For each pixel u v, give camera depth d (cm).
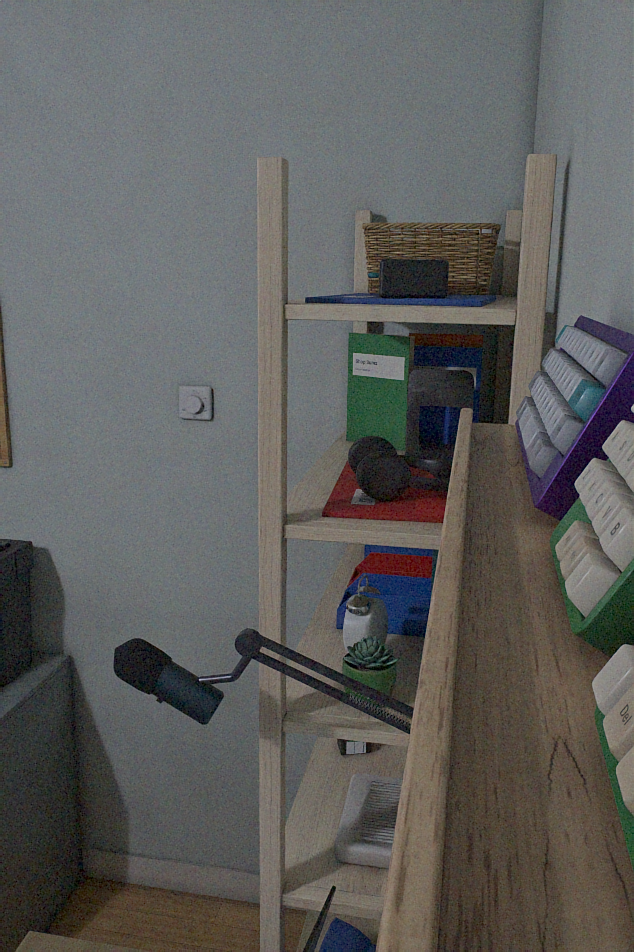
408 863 15.3
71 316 205.8
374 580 158.6
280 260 104.3
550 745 21.4
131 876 240.7
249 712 221.9
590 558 26.7
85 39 189.9
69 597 224.3
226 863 234.4
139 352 204.6
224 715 223.5
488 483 48.6
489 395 190.9
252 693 220.4
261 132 187.2
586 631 25.7
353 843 133.5
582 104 86.5
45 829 219.1
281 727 119.9
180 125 190.2
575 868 17.0
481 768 20.4
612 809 18.9
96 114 193.3
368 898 126.4
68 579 223.1
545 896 16.2
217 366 201.6
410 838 16.0
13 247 204.6
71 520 218.8
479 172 180.4
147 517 214.4
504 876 16.7
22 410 214.3
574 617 27.0
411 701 125.8
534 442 45.6
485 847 17.5
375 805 143.2
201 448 207.3
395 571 159.9
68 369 209.2
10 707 199.2
